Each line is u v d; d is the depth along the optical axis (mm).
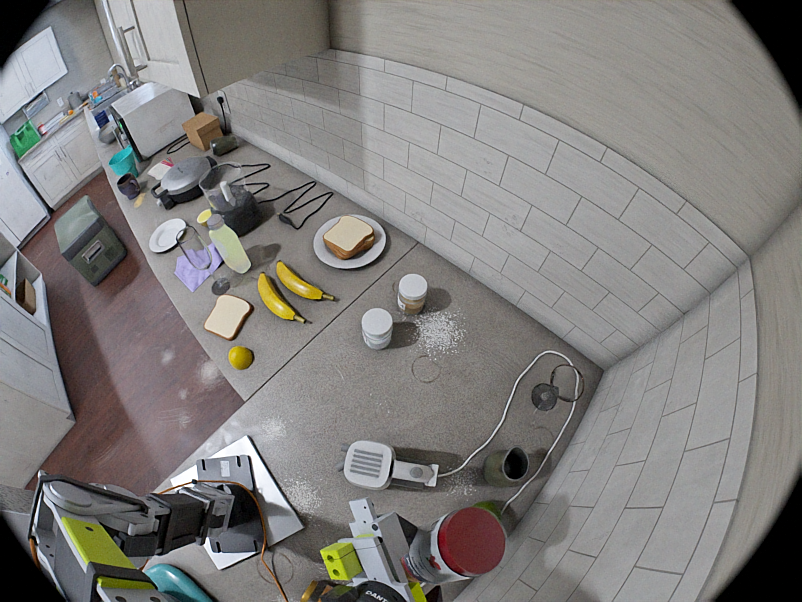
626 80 292
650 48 235
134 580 89
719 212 294
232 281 811
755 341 206
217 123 1144
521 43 358
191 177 943
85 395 1405
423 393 663
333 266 817
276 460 574
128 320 1727
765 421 141
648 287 468
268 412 629
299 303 778
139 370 1546
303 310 768
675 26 187
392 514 235
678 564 130
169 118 1160
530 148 479
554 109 404
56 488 123
